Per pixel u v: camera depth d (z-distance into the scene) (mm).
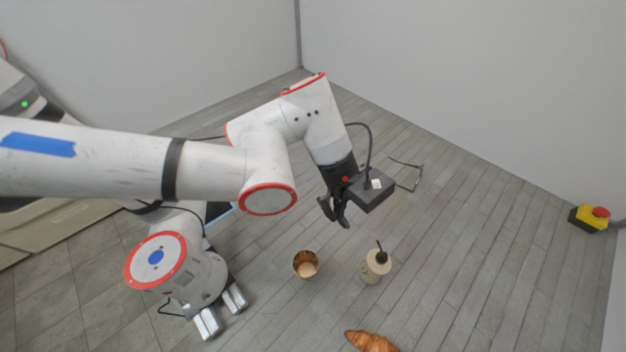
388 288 623
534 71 679
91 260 1499
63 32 701
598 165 693
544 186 834
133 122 982
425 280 637
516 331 560
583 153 703
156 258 427
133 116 969
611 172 680
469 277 642
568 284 630
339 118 351
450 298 608
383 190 332
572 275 646
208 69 1078
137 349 1197
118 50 814
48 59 711
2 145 175
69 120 328
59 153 189
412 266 662
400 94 1060
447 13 755
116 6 748
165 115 1060
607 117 624
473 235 724
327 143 349
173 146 234
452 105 913
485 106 828
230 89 1223
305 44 1339
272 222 754
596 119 641
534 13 614
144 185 221
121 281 1415
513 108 769
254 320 575
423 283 632
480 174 889
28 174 183
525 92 722
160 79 961
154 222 473
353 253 686
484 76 778
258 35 1158
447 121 966
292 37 1313
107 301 1343
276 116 327
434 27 805
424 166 917
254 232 731
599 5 533
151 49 880
